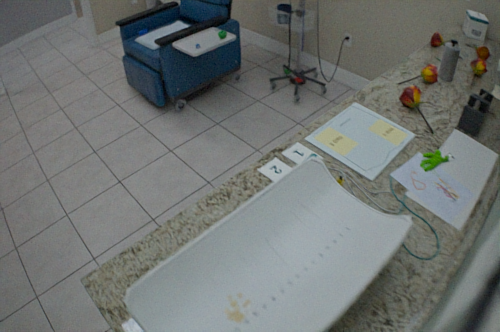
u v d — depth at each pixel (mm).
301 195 838
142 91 2881
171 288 665
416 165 1030
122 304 742
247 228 764
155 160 2441
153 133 2660
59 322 1559
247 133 2614
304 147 1102
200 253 708
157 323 625
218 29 2520
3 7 3899
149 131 2680
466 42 1753
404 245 824
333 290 654
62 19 4706
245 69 3309
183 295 666
